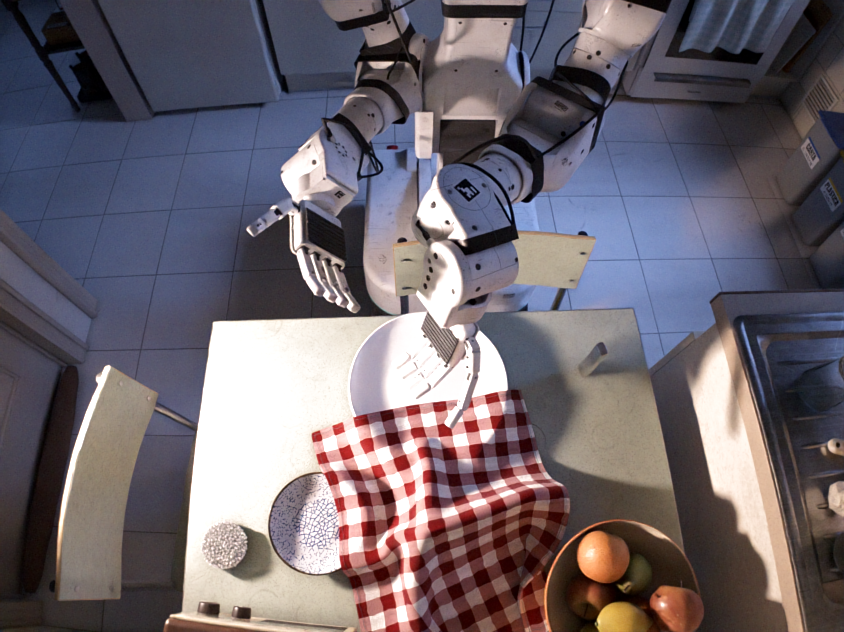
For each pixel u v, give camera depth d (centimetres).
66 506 73.4
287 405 87.6
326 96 227.5
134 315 178.5
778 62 214.2
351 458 83.2
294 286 183.6
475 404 86.0
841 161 166.2
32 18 269.7
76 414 161.9
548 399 88.1
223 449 84.1
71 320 165.5
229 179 206.0
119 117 224.6
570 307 180.0
